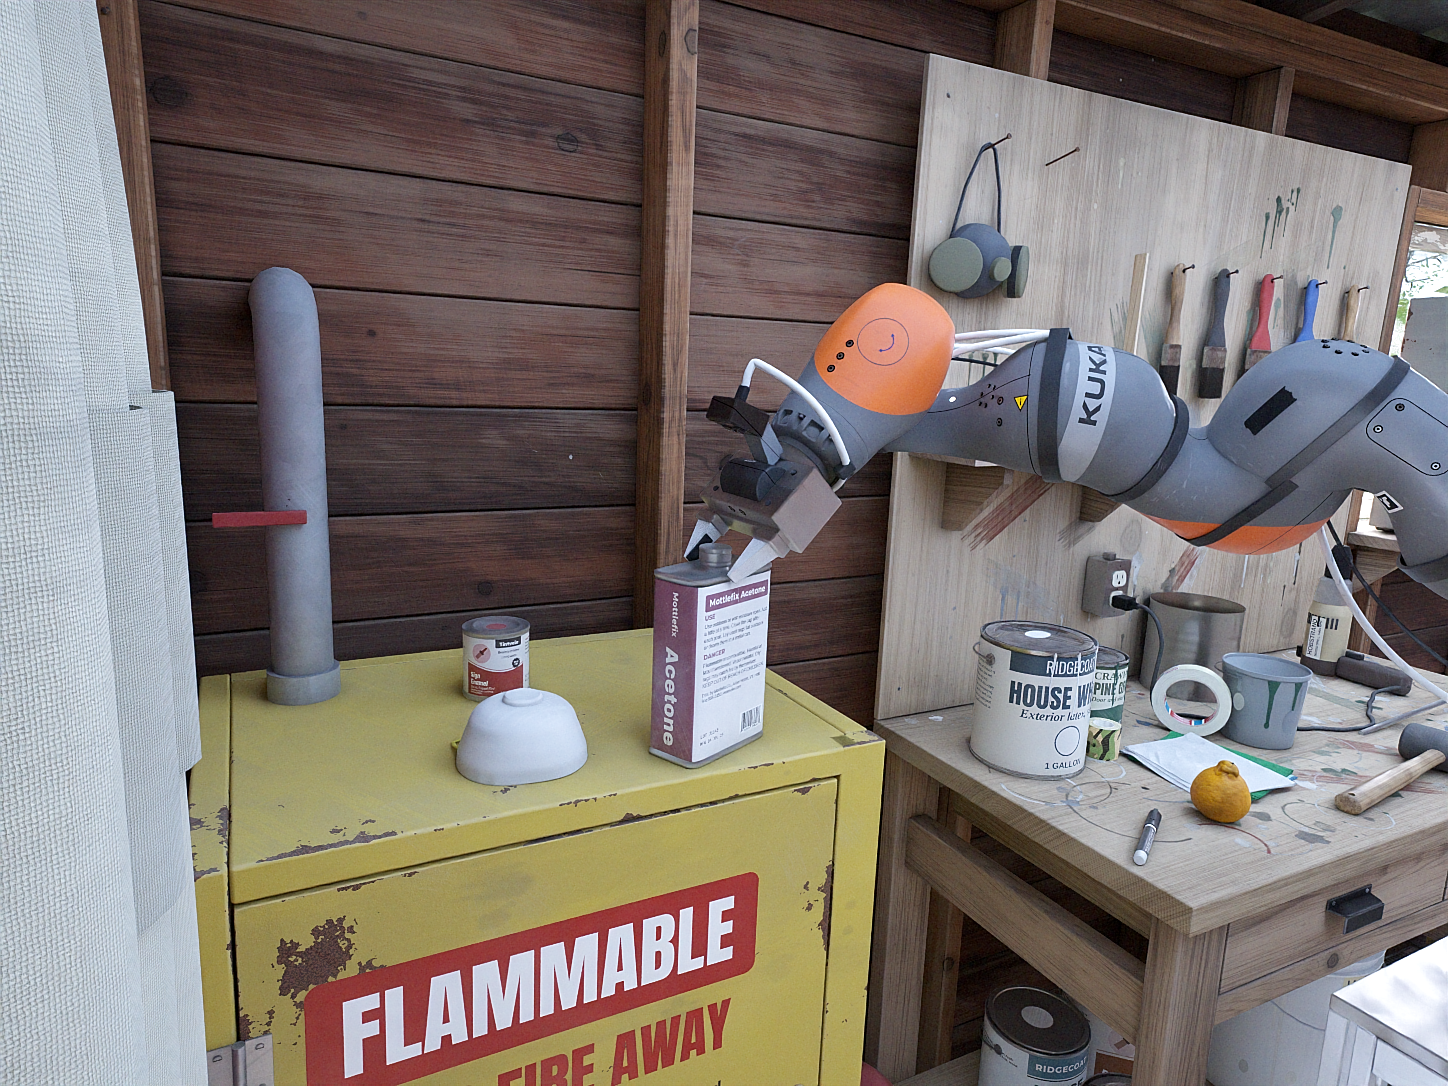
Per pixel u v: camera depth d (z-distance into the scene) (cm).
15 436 16.4
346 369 112.8
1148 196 157.1
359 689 101.0
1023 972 196.6
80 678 18.0
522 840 76.1
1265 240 173.3
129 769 27.0
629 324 128.6
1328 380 80.4
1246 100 174.6
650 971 84.6
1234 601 190.1
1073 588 166.8
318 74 105.9
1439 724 161.1
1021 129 141.8
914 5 140.5
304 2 104.2
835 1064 98.1
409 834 71.5
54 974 17.8
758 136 132.5
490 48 114.0
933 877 148.7
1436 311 195.1
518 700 82.6
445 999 75.5
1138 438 85.2
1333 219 181.4
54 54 24.1
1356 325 191.6
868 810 93.7
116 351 26.2
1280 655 197.7
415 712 95.2
